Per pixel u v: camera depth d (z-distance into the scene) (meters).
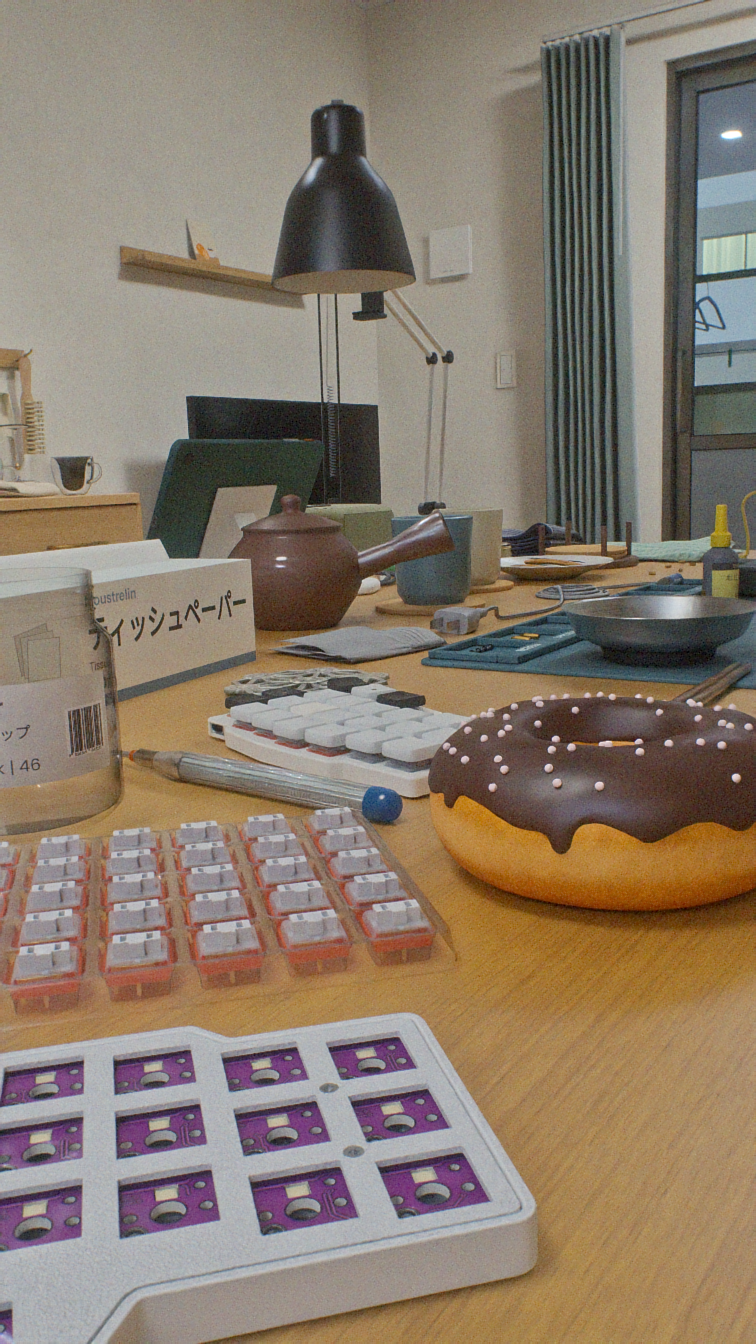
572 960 0.259
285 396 3.666
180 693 0.596
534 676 0.608
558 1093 0.205
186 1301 0.147
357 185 1.059
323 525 0.806
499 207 3.744
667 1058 0.215
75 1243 0.156
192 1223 0.162
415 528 0.817
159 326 3.175
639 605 0.682
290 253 1.071
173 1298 0.146
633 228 3.516
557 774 0.279
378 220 1.064
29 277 2.794
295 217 1.071
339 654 0.665
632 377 3.500
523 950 0.265
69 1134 0.186
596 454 3.565
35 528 2.348
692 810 0.268
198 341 3.310
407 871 0.320
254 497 0.972
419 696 0.482
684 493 3.636
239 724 0.477
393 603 0.920
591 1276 0.159
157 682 0.606
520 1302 0.154
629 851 0.269
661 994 0.241
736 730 0.293
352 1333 0.150
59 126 2.841
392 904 0.265
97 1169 0.172
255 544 0.803
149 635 0.598
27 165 2.768
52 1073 0.205
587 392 3.543
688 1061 0.214
